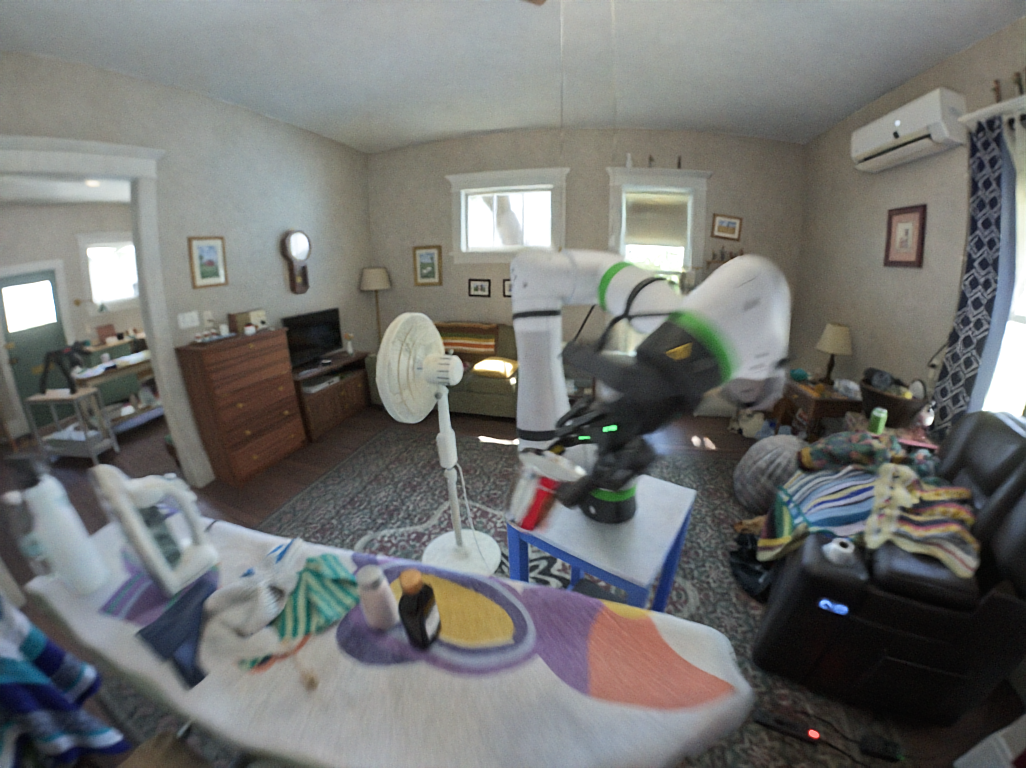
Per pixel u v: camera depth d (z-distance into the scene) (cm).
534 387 72.2
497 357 337.2
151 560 37.6
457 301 389.6
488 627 48.1
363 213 367.9
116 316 329.2
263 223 240.1
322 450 265.9
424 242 376.7
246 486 206.3
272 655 37.1
